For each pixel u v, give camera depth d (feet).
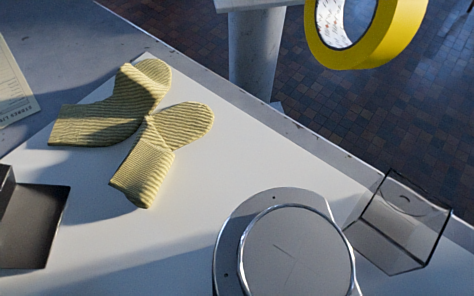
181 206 1.259
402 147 4.345
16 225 1.158
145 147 1.322
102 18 1.856
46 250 1.136
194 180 1.322
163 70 1.625
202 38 5.349
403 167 4.176
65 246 1.157
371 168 1.397
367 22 5.782
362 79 5.004
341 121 4.538
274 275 0.601
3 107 1.479
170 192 1.288
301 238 0.643
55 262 1.127
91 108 1.476
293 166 1.378
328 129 4.452
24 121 1.447
